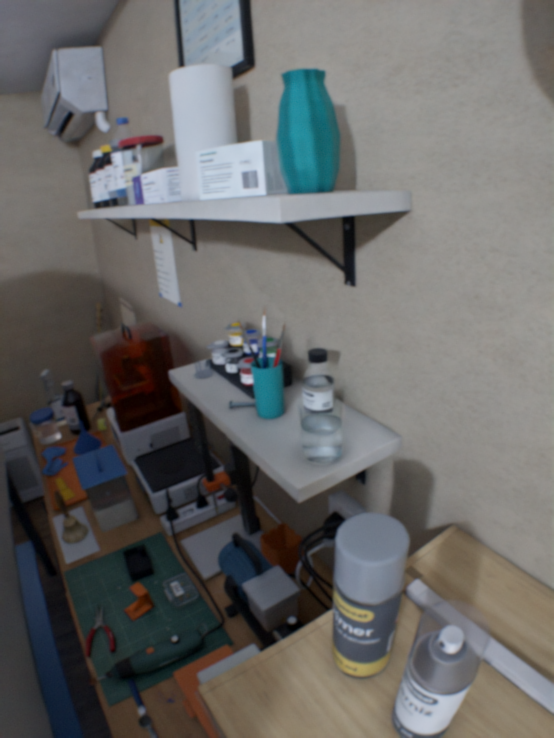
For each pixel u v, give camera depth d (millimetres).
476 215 441
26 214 2229
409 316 576
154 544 1096
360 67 498
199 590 956
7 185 2111
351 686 396
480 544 559
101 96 1498
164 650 759
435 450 603
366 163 552
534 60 319
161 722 658
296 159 472
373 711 367
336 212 454
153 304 1656
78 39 1431
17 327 2409
